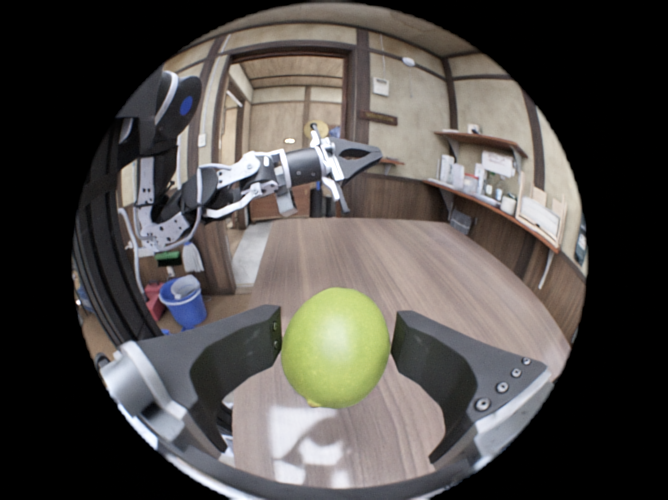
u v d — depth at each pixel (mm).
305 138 2836
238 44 510
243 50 577
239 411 159
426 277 430
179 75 484
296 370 76
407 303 351
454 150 1196
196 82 115
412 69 863
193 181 222
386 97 1020
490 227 1045
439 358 59
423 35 423
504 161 694
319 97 2481
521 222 573
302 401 187
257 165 228
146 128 71
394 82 946
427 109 1086
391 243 589
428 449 109
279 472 92
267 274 418
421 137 1215
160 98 70
